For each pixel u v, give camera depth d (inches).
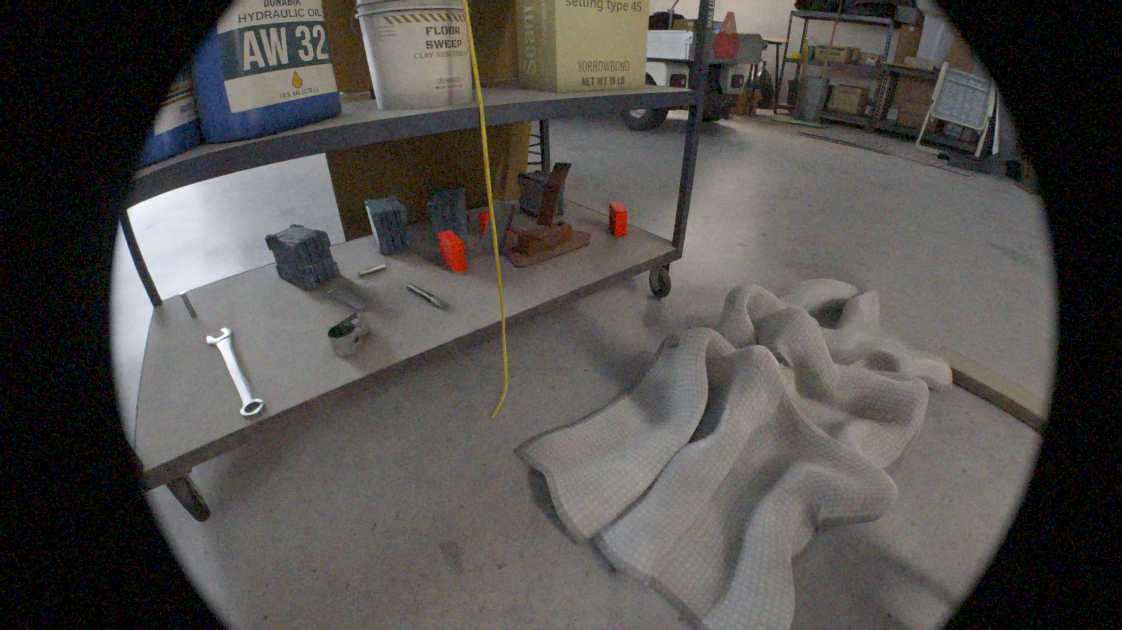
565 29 29.76
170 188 15.98
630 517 24.36
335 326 29.61
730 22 120.08
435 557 23.18
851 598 20.76
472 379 36.10
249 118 17.94
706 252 58.26
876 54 160.36
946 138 145.17
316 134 19.39
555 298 35.91
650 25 142.54
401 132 22.09
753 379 27.35
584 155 108.26
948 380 34.40
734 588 20.65
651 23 142.23
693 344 29.97
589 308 45.84
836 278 52.29
